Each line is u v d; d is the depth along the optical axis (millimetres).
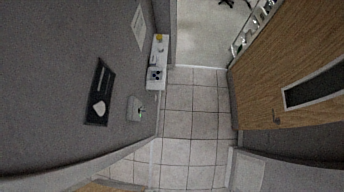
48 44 132
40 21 96
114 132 443
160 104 1877
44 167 116
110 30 346
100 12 265
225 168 1571
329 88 291
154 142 1734
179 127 1778
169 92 1920
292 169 450
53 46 145
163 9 898
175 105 1865
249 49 1190
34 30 91
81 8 187
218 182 1515
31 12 69
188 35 2205
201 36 2193
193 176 1572
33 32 90
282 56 683
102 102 349
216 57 2058
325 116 279
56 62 162
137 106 642
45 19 105
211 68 2000
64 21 153
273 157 750
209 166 1600
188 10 2427
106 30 322
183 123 1791
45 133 138
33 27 86
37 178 86
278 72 764
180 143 1716
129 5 443
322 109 310
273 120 777
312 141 408
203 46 2126
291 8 415
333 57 186
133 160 1668
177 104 1867
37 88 123
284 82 698
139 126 817
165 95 1910
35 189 71
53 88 162
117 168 1633
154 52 1006
